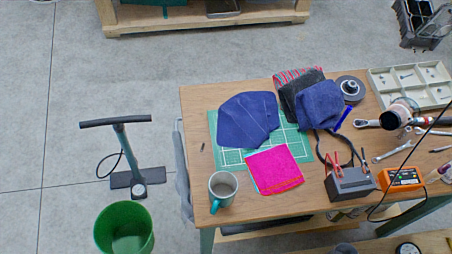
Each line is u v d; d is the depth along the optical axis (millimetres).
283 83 1251
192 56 2347
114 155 1997
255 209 1079
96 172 1935
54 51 2305
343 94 1235
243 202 1087
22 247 1748
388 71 1346
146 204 1879
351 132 1221
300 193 1110
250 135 1166
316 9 2609
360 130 1226
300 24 2532
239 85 1285
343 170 1065
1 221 1799
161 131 2082
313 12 2593
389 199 1118
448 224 1919
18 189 1879
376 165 1169
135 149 2020
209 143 1172
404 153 1195
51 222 1810
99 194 1890
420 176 1110
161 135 2070
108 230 1711
